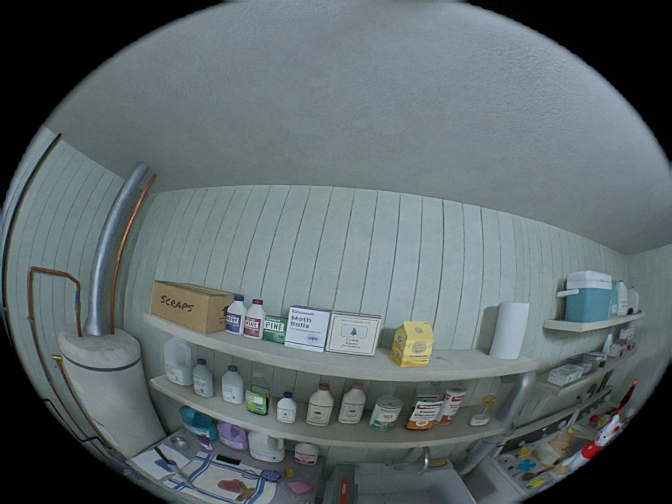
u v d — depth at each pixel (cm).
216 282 75.8
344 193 81.0
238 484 20.8
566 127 19.4
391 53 17.2
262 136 49.5
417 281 72.5
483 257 73.0
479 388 61.1
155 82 15.0
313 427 46.0
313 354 52.0
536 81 11.1
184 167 65.0
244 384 66.3
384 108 35.6
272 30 9.5
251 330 57.8
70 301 40.5
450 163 53.6
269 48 15.4
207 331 50.9
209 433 49.3
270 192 83.0
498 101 23.1
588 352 56.2
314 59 20.4
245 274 75.9
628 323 49.1
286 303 72.9
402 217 77.7
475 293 70.2
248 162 65.0
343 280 73.8
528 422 50.4
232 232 79.9
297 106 36.7
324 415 48.3
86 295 52.6
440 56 15.2
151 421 38.9
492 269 71.7
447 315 69.2
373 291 72.5
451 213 77.3
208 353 69.5
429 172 61.4
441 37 9.3
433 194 76.3
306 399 64.4
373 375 44.3
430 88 25.9
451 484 26.3
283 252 76.9
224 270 76.7
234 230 80.0
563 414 39.4
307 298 73.0
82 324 41.1
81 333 33.0
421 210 78.1
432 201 78.7
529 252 72.2
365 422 51.8
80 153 26.9
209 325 51.9
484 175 54.9
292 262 76.0
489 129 33.7
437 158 52.7
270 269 75.8
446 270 72.7
